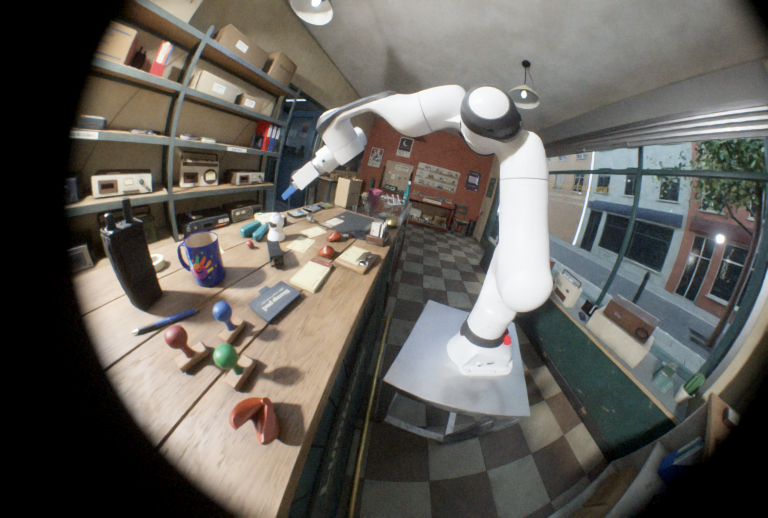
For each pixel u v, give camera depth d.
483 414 0.145
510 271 0.227
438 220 4.661
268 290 0.180
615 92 0.765
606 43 0.410
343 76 2.015
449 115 0.311
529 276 0.200
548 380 0.562
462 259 2.939
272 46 0.568
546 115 1.940
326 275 0.338
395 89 2.489
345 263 0.413
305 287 0.256
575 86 1.074
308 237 0.474
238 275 0.159
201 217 0.357
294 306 0.198
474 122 0.236
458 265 2.645
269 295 0.172
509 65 1.274
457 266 2.598
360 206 4.630
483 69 1.501
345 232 0.642
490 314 0.285
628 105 0.649
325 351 0.148
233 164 0.718
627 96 0.686
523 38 0.831
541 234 0.242
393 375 0.224
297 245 0.395
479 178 4.808
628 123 0.693
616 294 1.833
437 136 4.546
